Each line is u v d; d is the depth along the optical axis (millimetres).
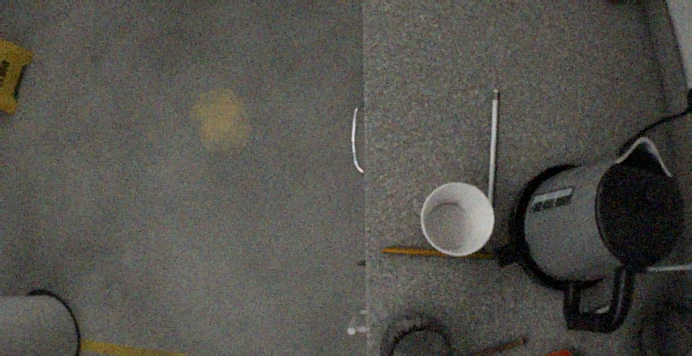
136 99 1670
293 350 1491
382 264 643
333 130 1624
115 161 1626
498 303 628
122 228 1579
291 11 1716
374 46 703
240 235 1566
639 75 686
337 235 1558
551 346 614
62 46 1733
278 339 1498
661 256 420
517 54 696
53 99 1686
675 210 425
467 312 628
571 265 520
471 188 580
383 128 678
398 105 684
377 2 717
